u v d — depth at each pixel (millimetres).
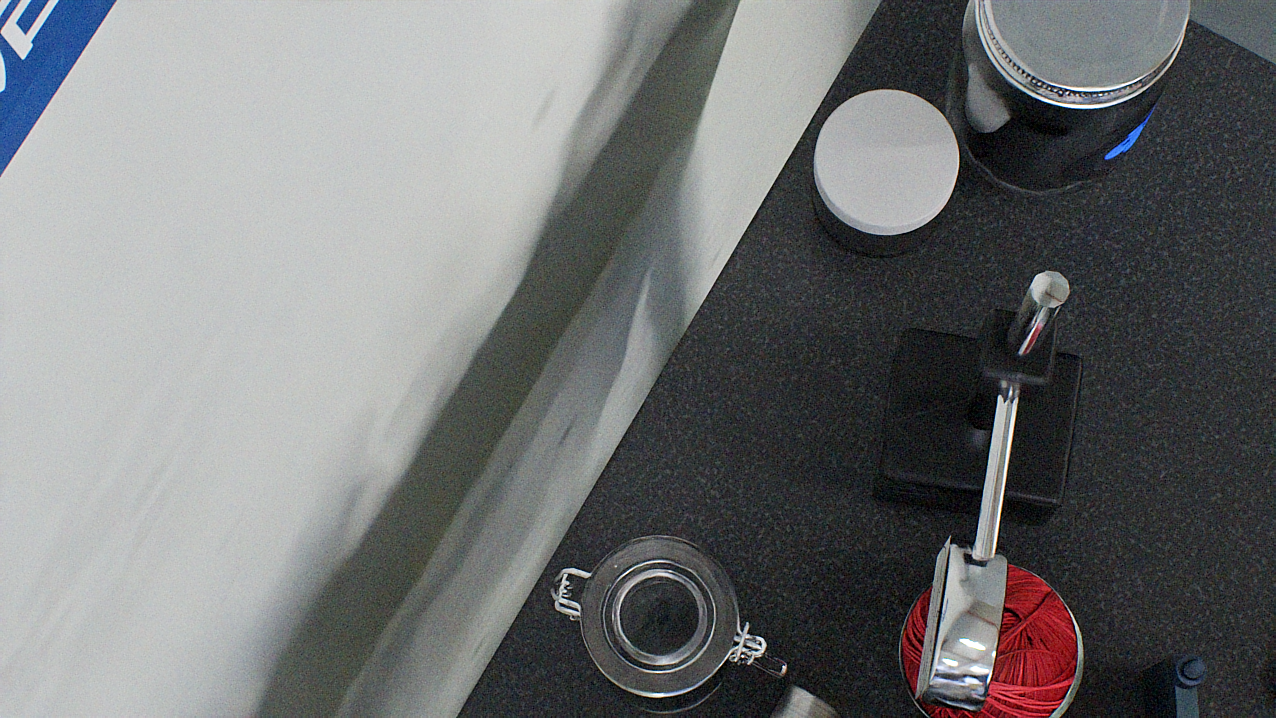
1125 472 950
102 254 581
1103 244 970
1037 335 754
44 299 562
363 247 786
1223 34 1451
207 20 565
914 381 910
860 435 957
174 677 848
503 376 1111
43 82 491
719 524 951
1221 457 950
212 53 579
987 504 794
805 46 1436
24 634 674
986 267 970
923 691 797
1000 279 968
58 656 713
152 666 814
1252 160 976
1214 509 945
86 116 530
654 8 1002
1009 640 871
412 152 781
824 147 929
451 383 1016
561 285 1126
